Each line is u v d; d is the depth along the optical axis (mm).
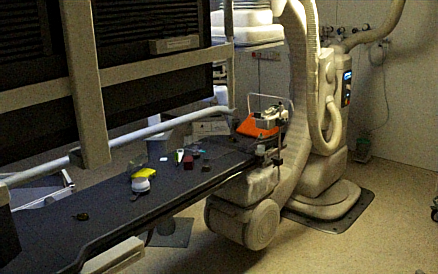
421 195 3361
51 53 1074
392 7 2884
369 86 3929
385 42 3661
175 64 1421
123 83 1296
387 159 4027
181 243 2876
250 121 2640
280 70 4652
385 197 3376
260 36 2085
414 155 3801
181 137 5113
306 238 2876
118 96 1293
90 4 1061
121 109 1315
